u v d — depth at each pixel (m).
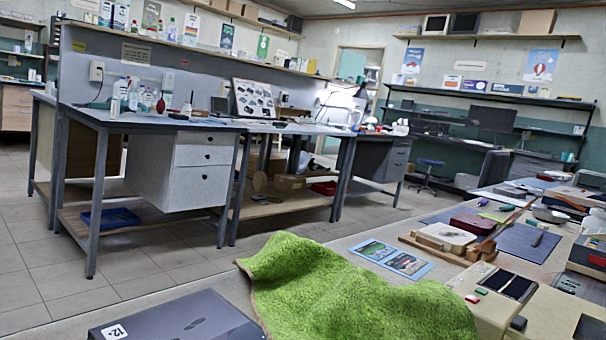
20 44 4.185
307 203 2.972
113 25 2.115
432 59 5.344
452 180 5.140
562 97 4.115
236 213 2.322
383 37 5.904
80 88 2.136
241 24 6.181
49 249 1.995
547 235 0.832
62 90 2.075
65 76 2.068
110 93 2.258
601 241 0.661
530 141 4.491
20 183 2.950
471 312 0.335
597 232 0.683
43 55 4.326
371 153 3.689
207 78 2.705
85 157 2.361
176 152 1.919
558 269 0.637
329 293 0.378
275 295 0.402
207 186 2.114
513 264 0.628
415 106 5.523
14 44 4.147
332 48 6.626
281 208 2.740
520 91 4.454
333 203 3.111
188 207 2.058
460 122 5.067
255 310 0.370
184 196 2.021
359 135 3.030
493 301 0.375
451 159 5.150
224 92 2.771
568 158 3.744
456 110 5.105
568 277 0.558
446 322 0.324
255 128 2.224
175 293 0.395
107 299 1.639
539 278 0.585
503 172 2.148
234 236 2.360
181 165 1.959
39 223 2.289
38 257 1.898
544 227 0.881
